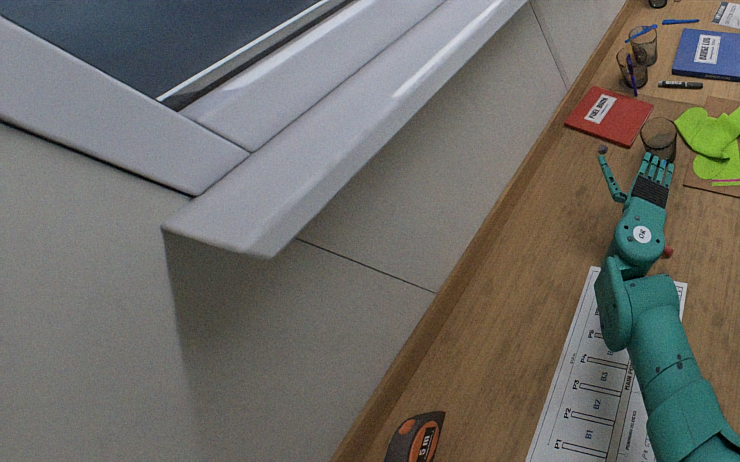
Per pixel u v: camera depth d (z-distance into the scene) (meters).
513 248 0.682
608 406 0.526
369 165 0.443
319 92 0.373
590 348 0.573
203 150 0.299
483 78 0.606
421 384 0.545
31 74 0.223
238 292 0.341
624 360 0.563
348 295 0.444
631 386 0.541
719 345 0.578
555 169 0.799
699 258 0.670
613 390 0.538
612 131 0.853
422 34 0.454
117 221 0.267
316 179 0.317
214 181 0.309
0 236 0.225
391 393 0.517
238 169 0.321
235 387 0.351
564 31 0.833
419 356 0.556
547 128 0.813
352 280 0.446
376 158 0.450
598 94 0.935
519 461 0.489
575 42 0.892
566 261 0.666
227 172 0.316
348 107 0.371
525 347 0.576
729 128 0.851
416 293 0.545
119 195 0.266
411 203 0.510
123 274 0.273
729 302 0.620
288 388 0.396
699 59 1.016
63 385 0.256
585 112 0.893
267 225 0.288
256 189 0.307
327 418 0.444
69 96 0.236
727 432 0.333
